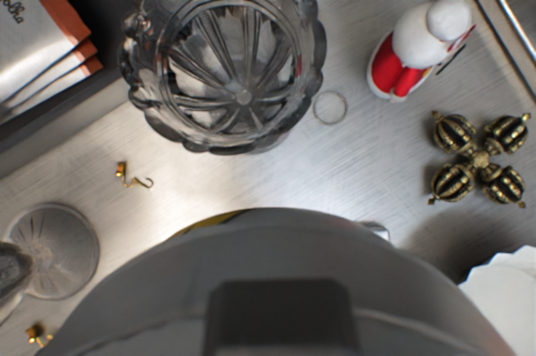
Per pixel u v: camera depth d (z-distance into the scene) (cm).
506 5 36.7
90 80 41.3
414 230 40.5
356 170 40.6
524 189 37.5
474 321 5.3
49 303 42.5
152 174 41.6
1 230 42.5
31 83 38.0
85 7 41.0
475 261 40.3
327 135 40.6
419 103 40.1
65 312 42.5
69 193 42.0
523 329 40.2
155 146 41.5
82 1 41.0
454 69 39.8
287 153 40.9
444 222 40.4
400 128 40.3
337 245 5.8
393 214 40.6
